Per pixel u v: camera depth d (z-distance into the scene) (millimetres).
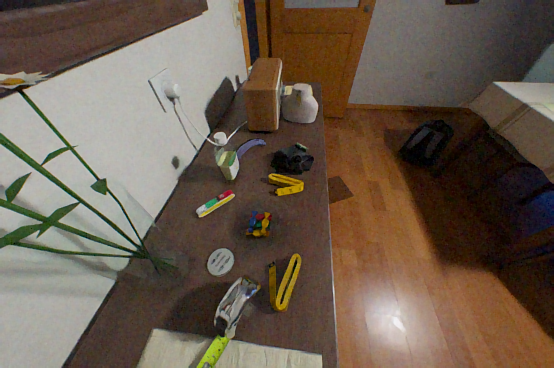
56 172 279
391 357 876
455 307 997
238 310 270
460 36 1764
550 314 967
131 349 306
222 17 769
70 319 313
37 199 260
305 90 650
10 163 233
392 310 995
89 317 343
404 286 1068
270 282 360
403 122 2176
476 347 891
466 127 2077
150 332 320
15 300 247
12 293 244
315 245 412
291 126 726
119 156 375
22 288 253
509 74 1936
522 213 1355
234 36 912
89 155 321
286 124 736
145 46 414
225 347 295
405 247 1215
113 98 353
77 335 326
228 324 262
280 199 497
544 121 855
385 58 1976
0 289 234
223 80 830
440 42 1817
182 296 354
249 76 602
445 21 1701
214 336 314
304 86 663
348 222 1345
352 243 1242
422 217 1355
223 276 375
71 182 298
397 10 1688
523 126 932
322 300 344
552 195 1451
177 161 558
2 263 233
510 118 986
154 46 438
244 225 449
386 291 1054
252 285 300
